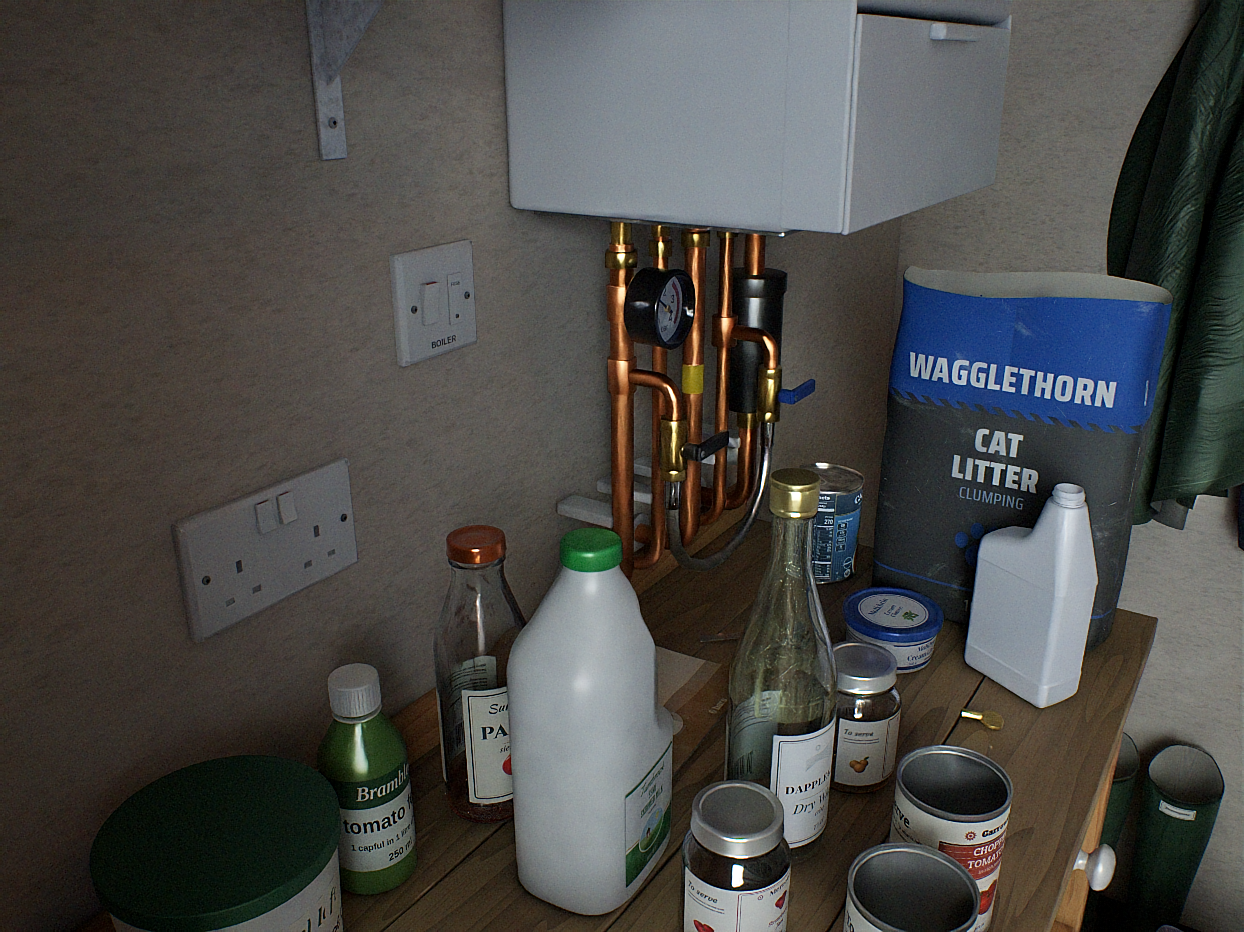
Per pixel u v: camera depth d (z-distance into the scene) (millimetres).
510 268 898
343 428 773
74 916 657
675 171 778
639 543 1168
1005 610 961
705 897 662
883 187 768
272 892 562
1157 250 1384
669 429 924
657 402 1008
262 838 601
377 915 726
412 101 766
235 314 674
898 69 749
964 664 1025
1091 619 1018
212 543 683
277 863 582
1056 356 956
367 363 780
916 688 987
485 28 814
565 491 1035
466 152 824
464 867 770
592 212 832
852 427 1696
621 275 906
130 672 660
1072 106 1511
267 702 762
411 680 894
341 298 747
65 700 625
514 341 922
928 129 828
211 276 654
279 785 646
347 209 735
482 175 845
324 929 612
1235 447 1343
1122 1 1434
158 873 574
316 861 586
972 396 1013
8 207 542
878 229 1622
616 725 671
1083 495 900
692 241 1000
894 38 731
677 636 1080
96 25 561
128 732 666
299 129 687
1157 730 1718
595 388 1044
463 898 741
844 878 757
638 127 784
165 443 650
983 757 713
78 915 659
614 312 917
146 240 612
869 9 715
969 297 984
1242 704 1628
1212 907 1754
